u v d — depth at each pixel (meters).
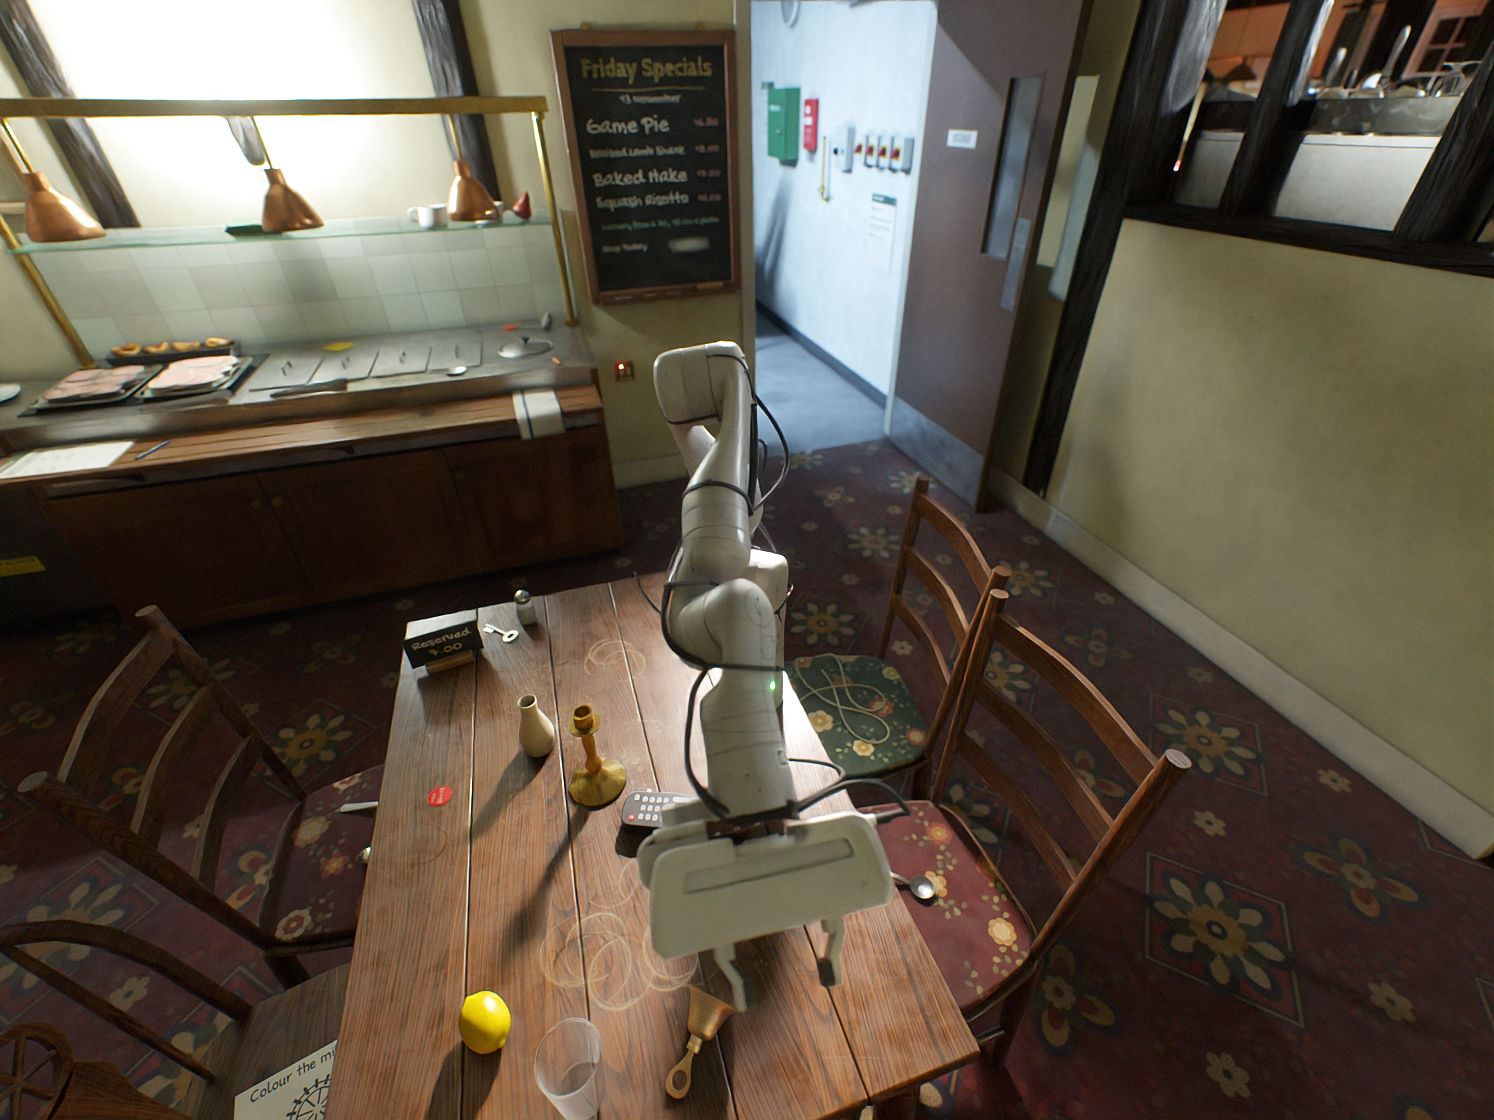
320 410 2.285
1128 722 2.161
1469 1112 1.357
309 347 2.680
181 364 2.400
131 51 2.196
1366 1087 1.387
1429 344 1.660
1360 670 1.942
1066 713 2.196
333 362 2.496
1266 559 2.134
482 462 2.528
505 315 2.918
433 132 2.522
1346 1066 1.415
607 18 2.500
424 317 2.829
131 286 2.496
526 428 2.248
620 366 3.188
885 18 3.544
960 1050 0.814
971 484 3.210
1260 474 2.100
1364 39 7.955
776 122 4.836
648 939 0.926
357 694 2.341
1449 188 1.628
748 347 3.327
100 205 2.359
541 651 1.413
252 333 2.680
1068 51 2.242
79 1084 0.868
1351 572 1.913
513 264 2.823
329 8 2.273
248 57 2.278
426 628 1.484
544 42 2.482
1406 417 1.729
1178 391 2.312
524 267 2.841
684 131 2.751
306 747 2.155
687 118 2.731
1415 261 1.647
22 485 1.936
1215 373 2.176
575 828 1.068
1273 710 2.193
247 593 2.527
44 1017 1.549
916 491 1.527
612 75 2.582
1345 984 1.539
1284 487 2.040
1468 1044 1.448
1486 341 1.566
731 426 0.720
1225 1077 1.400
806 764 1.159
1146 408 2.446
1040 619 2.585
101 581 2.352
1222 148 2.194
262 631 2.634
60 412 2.140
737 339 3.303
